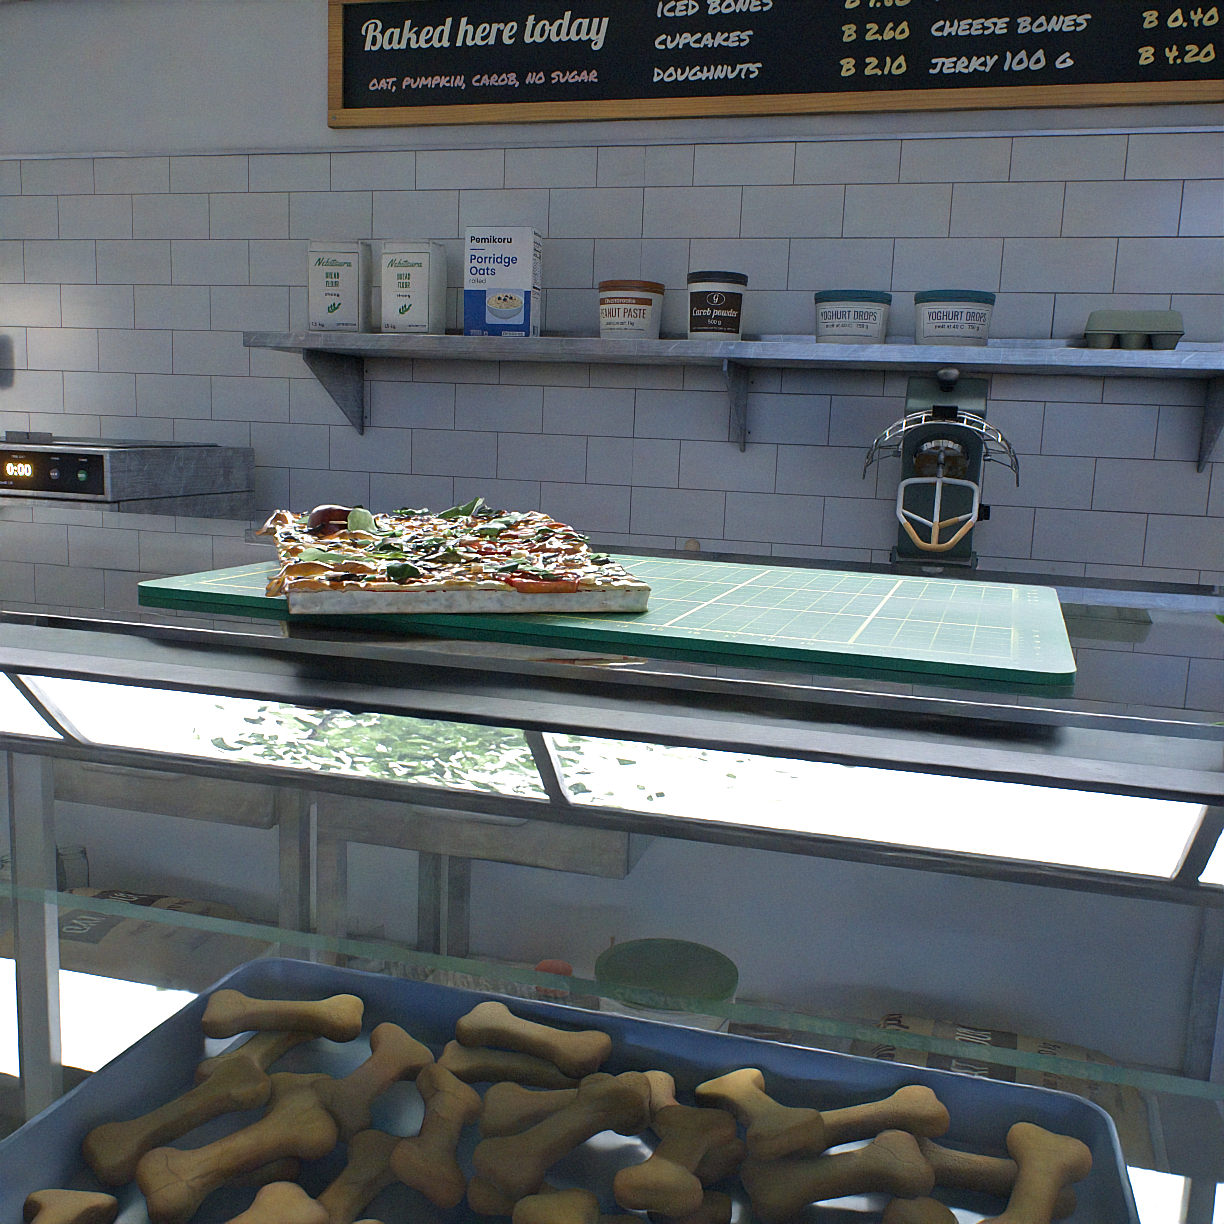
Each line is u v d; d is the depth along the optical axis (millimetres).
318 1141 382
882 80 2266
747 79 2331
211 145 2672
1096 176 2197
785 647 302
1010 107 2211
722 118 2369
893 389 2343
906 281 2310
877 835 255
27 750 312
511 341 2246
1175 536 2244
